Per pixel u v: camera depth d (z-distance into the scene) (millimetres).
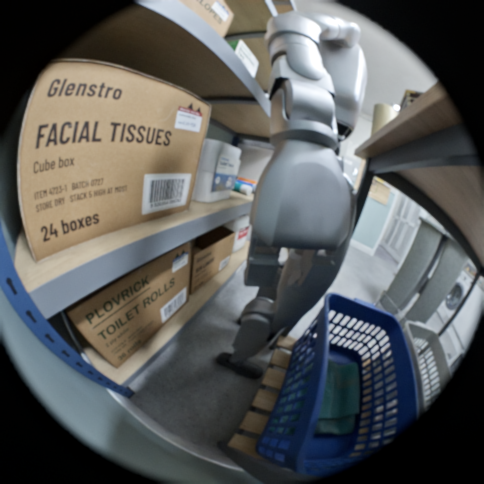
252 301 383
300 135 94
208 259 662
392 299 750
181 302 552
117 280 252
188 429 225
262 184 106
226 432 240
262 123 657
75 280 125
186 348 540
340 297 441
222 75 266
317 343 324
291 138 100
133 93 130
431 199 193
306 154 96
